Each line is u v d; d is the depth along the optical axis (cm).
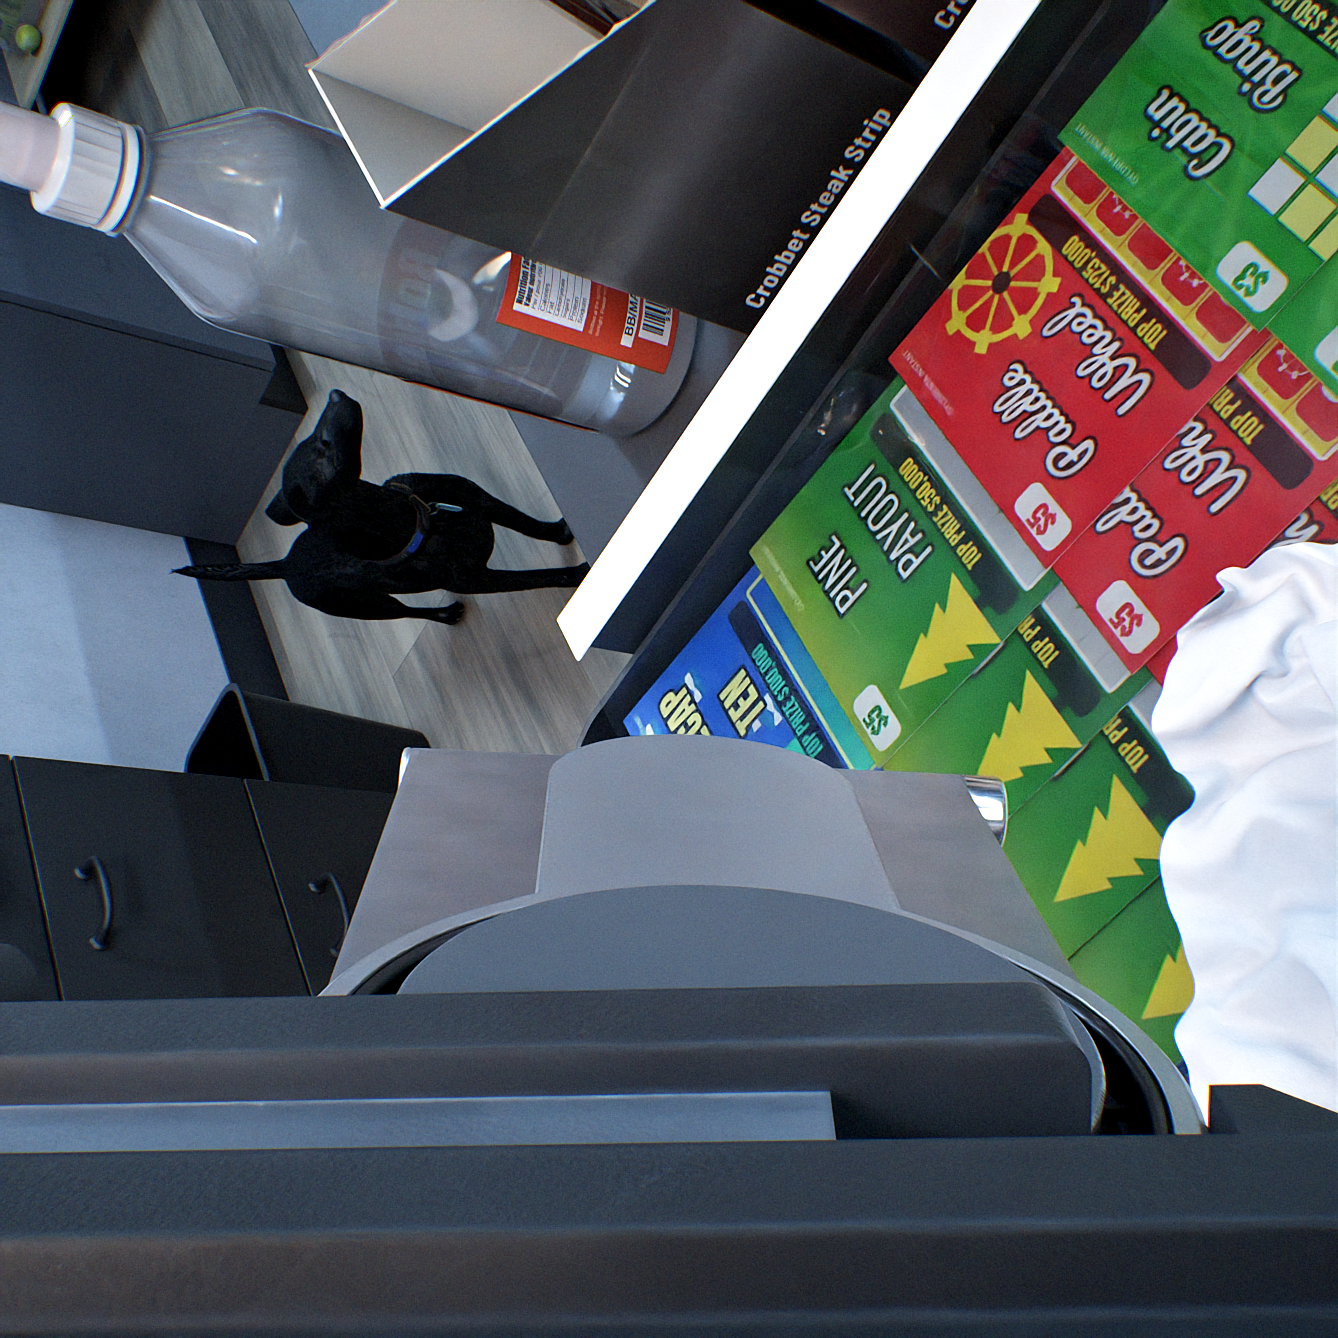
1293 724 37.8
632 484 66.9
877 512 54.6
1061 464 48.7
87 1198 6.8
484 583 224.4
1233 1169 6.7
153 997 178.6
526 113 49.8
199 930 188.7
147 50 387.7
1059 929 46.8
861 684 53.6
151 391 287.5
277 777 230.6
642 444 66.8
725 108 52.3
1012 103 50.6
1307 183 43.9
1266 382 44.6
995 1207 6.4
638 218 54.0
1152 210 47.3
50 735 258.6
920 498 53.4
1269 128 45.1
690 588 59.9
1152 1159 6.8
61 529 295.8
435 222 51.3
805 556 56.6
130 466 296.8
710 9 49.7
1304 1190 6.5
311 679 288.8
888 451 54.8
